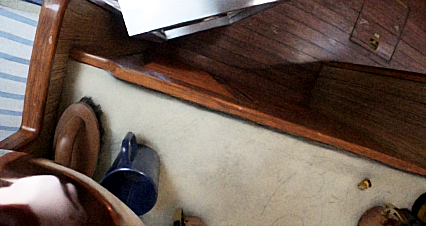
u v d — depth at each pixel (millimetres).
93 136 322
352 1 1215
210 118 381
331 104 1137
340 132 623
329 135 389
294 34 1223
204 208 431
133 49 790
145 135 373
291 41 1232
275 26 1197
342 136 439
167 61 827
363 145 427
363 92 958
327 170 450
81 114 310
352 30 1265
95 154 332
